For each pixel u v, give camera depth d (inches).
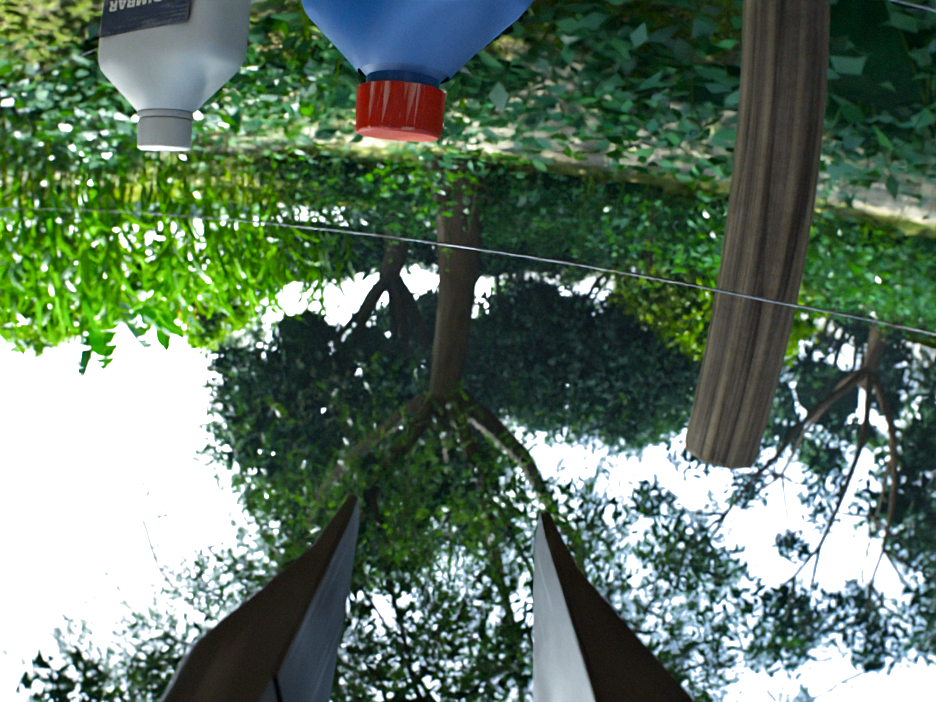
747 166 15.33
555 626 4.69
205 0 9.85
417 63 7.13
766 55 13.79
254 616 3.89
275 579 4.37
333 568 4.90
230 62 11.27
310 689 4.24
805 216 14.78
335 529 5.24
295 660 3.79
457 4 6.35
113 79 10.80
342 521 5.39
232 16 10.65
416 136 8.01
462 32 6.86
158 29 9.96
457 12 6.47
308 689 4.18
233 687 3.16
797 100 13.59
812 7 12.60
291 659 3.69
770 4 13.16
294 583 4.36
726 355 16.85
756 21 13.88
